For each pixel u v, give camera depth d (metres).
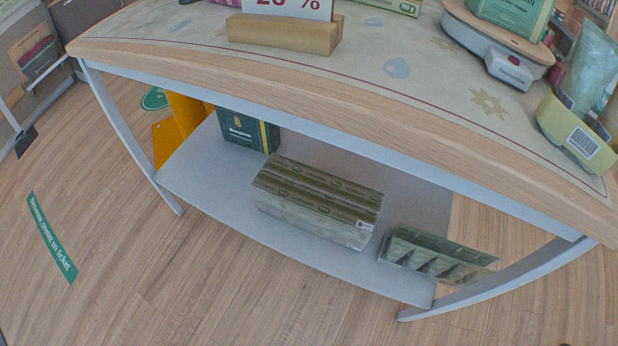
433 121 0.174
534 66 0.219
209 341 0.663
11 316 0.424
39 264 0.671
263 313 0.745
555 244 0.211
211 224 0.934
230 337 0.682
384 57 0.229
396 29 0.282
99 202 0.939
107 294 0.692
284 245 0.621
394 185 0.744
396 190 0.734
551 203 0.145
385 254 0.576
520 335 0.631
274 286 0.806
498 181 0.162
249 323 0.719
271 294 0.788
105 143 1.172
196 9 0.329
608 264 0.722
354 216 0.541
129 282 0.744
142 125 1.263
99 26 0.357
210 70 0.211
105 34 0.311
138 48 0.249
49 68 1.158
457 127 0.172
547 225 0.184
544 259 0.222
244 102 0.257
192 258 0.842
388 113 0.176
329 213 0.543
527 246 0.880
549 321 0.634
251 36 0.228
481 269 0.467
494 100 0.202
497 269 0.828
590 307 0.603
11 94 0.973
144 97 1.428
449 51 0.258
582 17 0.663
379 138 0.189
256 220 0.660
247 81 0.203
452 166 0.175
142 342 0.612
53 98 1.478
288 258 0.872
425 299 0.536
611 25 0.376
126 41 0.270
